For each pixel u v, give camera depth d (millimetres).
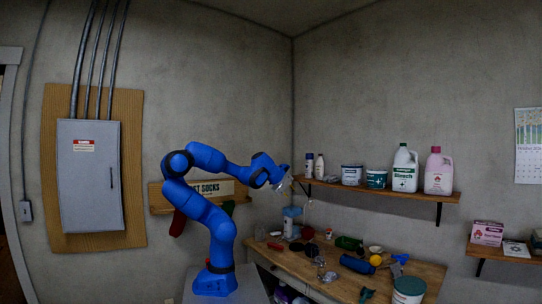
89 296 871
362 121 1453
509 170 695
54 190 826
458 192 910
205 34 1465
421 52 1098
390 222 1243
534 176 574
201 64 1453
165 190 769
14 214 644
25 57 699
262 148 1787
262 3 1462
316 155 1782
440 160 919
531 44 553
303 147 1901
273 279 1837
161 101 1279
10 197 635
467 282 775
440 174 908
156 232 1225
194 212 804
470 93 877
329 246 1394
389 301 735
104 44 1024
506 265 616
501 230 619
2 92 609
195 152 856
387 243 1239
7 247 1449
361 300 750
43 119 795
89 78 933
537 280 438
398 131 1241
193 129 1420
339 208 1575
